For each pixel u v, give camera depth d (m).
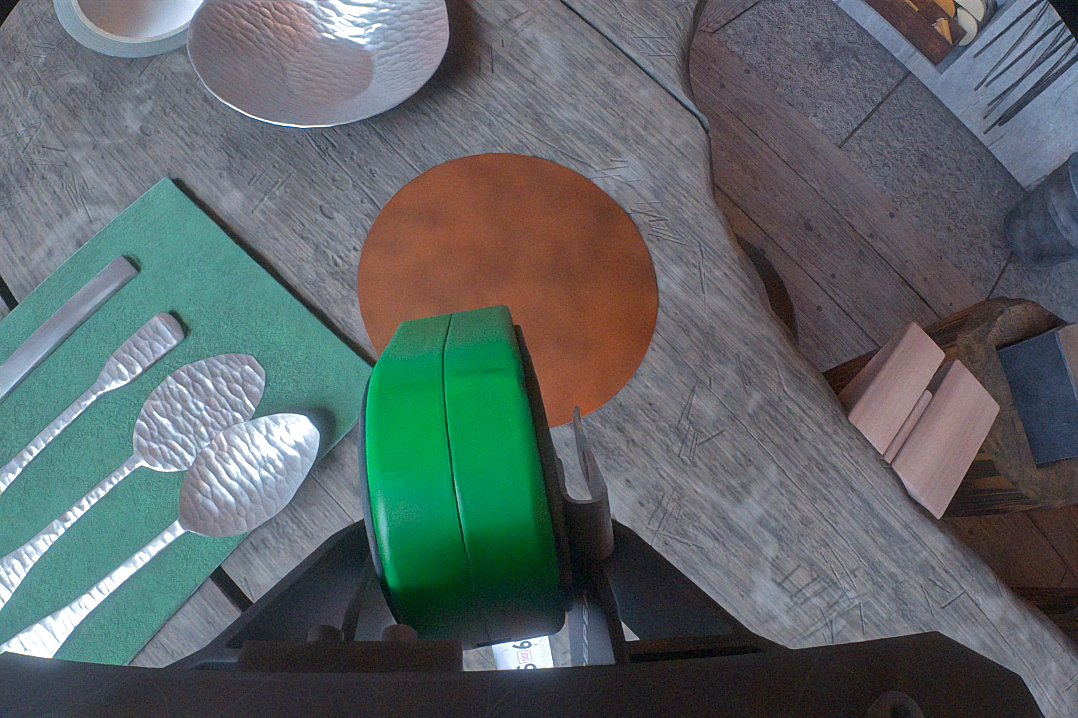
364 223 0.290
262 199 0.284
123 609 0.222
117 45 0.270
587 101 0.334
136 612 0.223
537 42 0.340
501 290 0.292
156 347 0.248
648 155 0.331
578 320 0.295
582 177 0.317
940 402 0.326
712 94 1.400
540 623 0.093
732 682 0.050
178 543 0.233
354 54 0.314
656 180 0.327
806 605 0.277
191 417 0.246
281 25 0.300
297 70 0.306
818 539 0.288
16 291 0.250
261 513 0.236
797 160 1.389
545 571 0.086
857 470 0.301
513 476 0.085
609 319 0.298
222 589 0.236
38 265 0.256
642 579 0.107
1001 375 0.474
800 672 0.051
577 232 0.308
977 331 0.490
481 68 0.328
